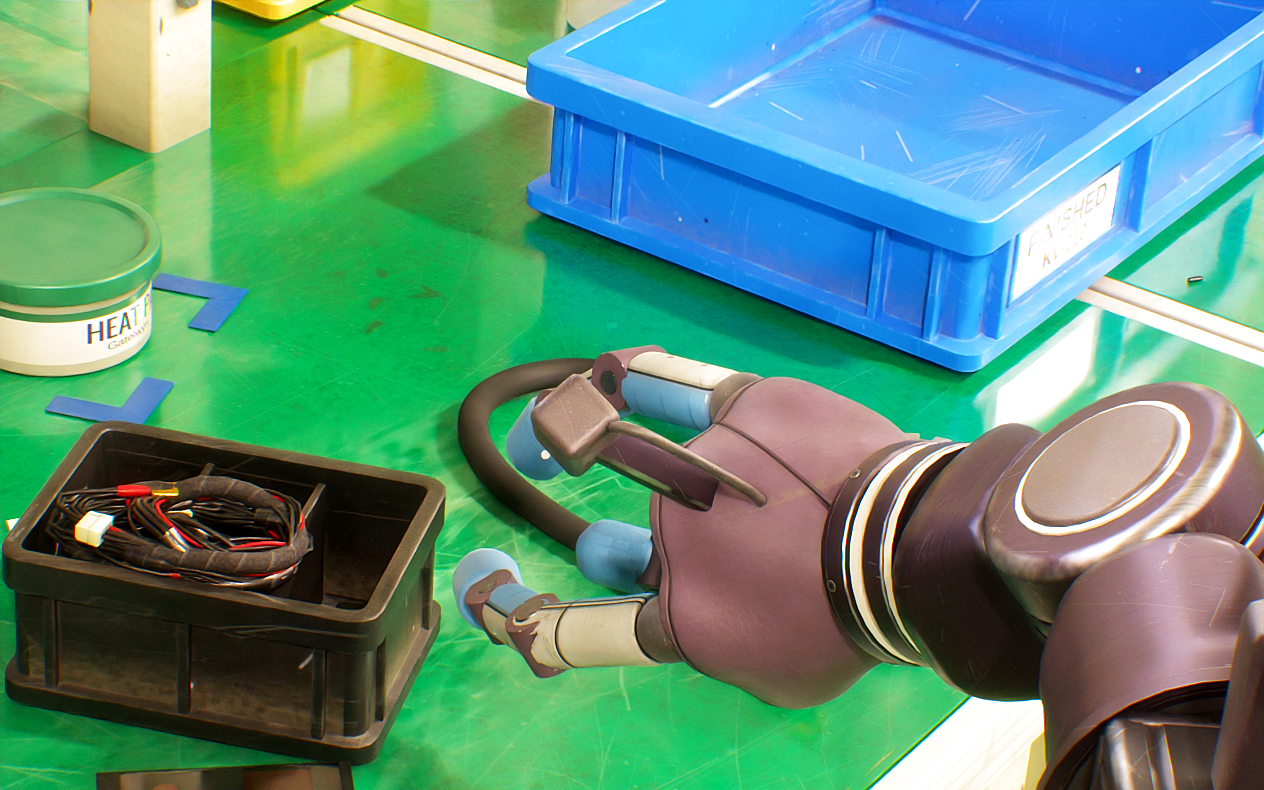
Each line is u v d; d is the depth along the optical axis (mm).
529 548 1167
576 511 1190
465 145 1444
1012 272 1300
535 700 1087
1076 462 781
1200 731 686
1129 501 760
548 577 1151
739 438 881
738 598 872
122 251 1252
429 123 1460
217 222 1365
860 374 1291
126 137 1420
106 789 978
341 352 1278
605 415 837
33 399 1232
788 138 1299
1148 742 683
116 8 1393
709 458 879
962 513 810
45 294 1223
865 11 1572
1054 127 1482
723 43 1466
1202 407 776
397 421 1236
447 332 1298
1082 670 722
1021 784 1314
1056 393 1288
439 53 1530
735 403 896
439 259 1350
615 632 902
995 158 1450
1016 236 1292
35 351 1240
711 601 876
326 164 1418
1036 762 1750
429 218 1381
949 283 1282
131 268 1238
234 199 1384
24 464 1192
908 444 859
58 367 1244
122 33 1397
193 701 1046
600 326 1310
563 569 1156
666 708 1088
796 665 876
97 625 1039
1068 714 717
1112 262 1369
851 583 846
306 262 1340
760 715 1089
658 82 1430
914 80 1516
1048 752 727
